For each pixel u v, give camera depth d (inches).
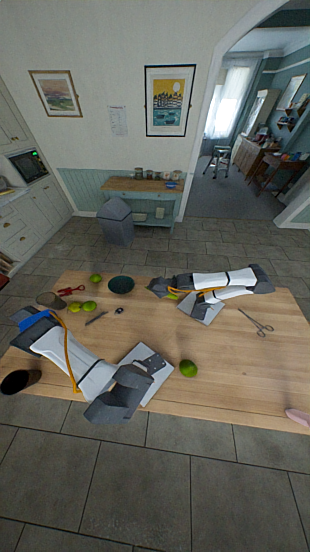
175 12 45.60
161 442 40.79
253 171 171.76
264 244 98.67
